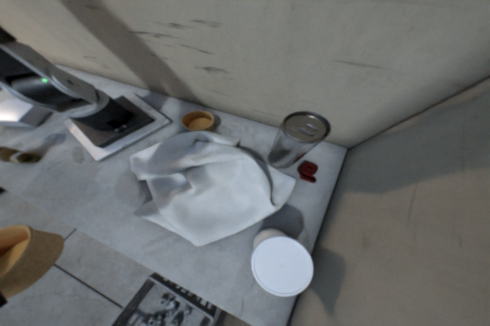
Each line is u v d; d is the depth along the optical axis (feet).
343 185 0.918
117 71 1.350
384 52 0.516
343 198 0.844
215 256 0.817
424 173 0.493
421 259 0.381
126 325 2.077
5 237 0.483
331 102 0.797
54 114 1.317
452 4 0.376
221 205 0.908
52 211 0.939
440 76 0.521
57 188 1.007
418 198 0.468
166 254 0.825
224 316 1.836
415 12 0.410
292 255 0.595
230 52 0.739
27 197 0.982
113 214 0.925
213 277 0.775
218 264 0.800
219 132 1.200
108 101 0.997
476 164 0.381
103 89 1.459
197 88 1.136
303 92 0.804
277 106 0.989
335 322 0.500
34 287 2.295
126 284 2.294
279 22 0.547
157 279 1.838
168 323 2.080
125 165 1.078
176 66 0.987
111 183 1.018
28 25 1.181
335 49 0.562
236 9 0.559
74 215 0.926
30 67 0.661
